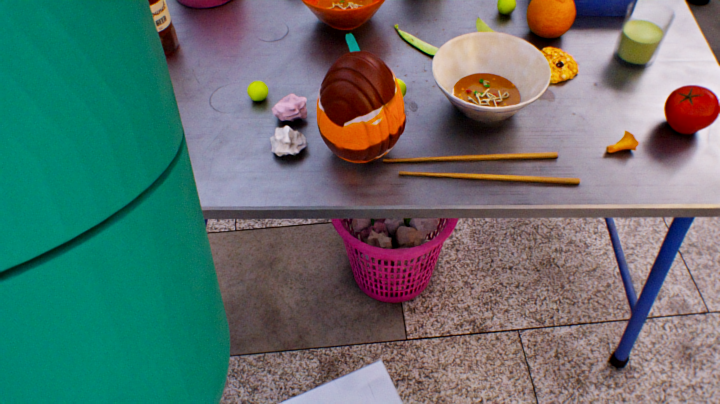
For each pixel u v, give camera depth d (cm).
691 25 97.4
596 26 98.1
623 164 80.3
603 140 83.0
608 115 85.9
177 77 94.1
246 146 84.7
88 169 11.6
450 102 88.6
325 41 98.2
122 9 12.2
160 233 13.7
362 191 79.1
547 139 83.5
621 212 77.2
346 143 75.6
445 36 97.9
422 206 77.5
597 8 98.7
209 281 16.5
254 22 101.9
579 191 77.8
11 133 10.3
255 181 80.7
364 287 126.8
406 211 78.0
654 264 94.2
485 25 97.1
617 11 98.8
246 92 91.4
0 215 10.5
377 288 123.0
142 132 12.8
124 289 12.9
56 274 11.5
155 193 13.4
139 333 13.5
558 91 89.2
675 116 80.5
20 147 10.4
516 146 82.9
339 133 74.9
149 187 13.5
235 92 91.5
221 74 94.1
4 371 11.6
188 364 15.3
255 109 89.1
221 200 79.0
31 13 10.2
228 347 18.1
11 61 10.1
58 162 11.0
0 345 11.3
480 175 79.3
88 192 11.6
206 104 90.1
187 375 15.3
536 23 93.7
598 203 76.6
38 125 10.6
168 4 105.9
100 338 12.7
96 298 12.4
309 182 80.3
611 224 117.6
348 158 78.3
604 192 77.6
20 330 11.4
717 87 88.6
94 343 12.6
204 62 96.0
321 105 75.2
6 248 10.8
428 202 77.7
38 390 12.1
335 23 96.4
